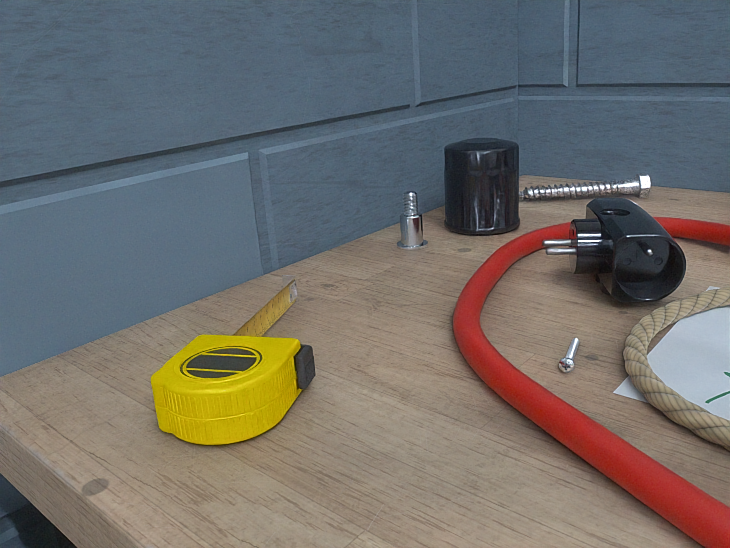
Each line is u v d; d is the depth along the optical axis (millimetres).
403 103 620
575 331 380
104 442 302
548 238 522
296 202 538
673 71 665
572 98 745
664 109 681
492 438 285
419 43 623
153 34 418
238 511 250
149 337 414
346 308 437
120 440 303
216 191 476
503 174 556
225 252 492
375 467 271
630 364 318
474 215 567
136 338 414
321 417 311
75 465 286
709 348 347
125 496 263
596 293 432
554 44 739
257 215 514
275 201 521
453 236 578
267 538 235
